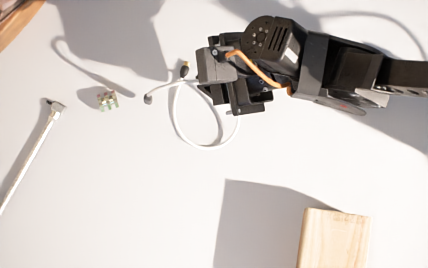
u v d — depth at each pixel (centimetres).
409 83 135.6
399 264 167.0
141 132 169.3
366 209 168.0
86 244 167.4
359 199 168.1
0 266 167.0
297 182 168.4
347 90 142.3
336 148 169.0
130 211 167.9
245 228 167.6
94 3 171.6
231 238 167.5
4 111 169.7
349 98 146.1
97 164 168.7
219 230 167.6
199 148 168.6
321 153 168.9
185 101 169.8
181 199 168.1
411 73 136.0
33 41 170.9
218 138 169.2
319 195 168.2
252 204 168.1
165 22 171.2
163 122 169.5
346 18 171.3
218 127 169.4
